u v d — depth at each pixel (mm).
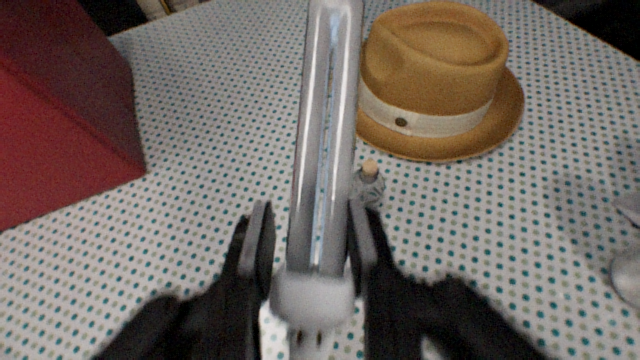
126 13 2054
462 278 80
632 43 1892
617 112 396
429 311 78
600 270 302
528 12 517
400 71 341
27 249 371
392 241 336
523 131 394
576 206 337
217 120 453
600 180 350
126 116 435
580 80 430
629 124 385
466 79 321
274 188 384
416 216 348
